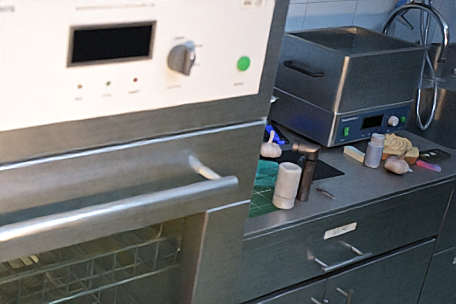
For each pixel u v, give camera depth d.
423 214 1.812
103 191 0.995
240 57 1.044
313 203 1.546
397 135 1.994
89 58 0.897
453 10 2.673
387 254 1.802
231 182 1.046
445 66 2.552
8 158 0.889
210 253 1.174
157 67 0.964
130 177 1.014
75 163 0.950
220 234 1.170
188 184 1.085
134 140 1.007
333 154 1.821
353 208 1.568
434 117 2.516
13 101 0.860
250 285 1.514
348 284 1.734
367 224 1.682
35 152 0.908
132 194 1.028
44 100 0.884
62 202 0.962
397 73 1.871
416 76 1.924
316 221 1.507
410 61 1.884
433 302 2.030
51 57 0.867
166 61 0.967
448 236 1.932
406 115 1.964
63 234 0.984
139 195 1.036
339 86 1.774
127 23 0.907
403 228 1.782
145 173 1.027
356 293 1.772
